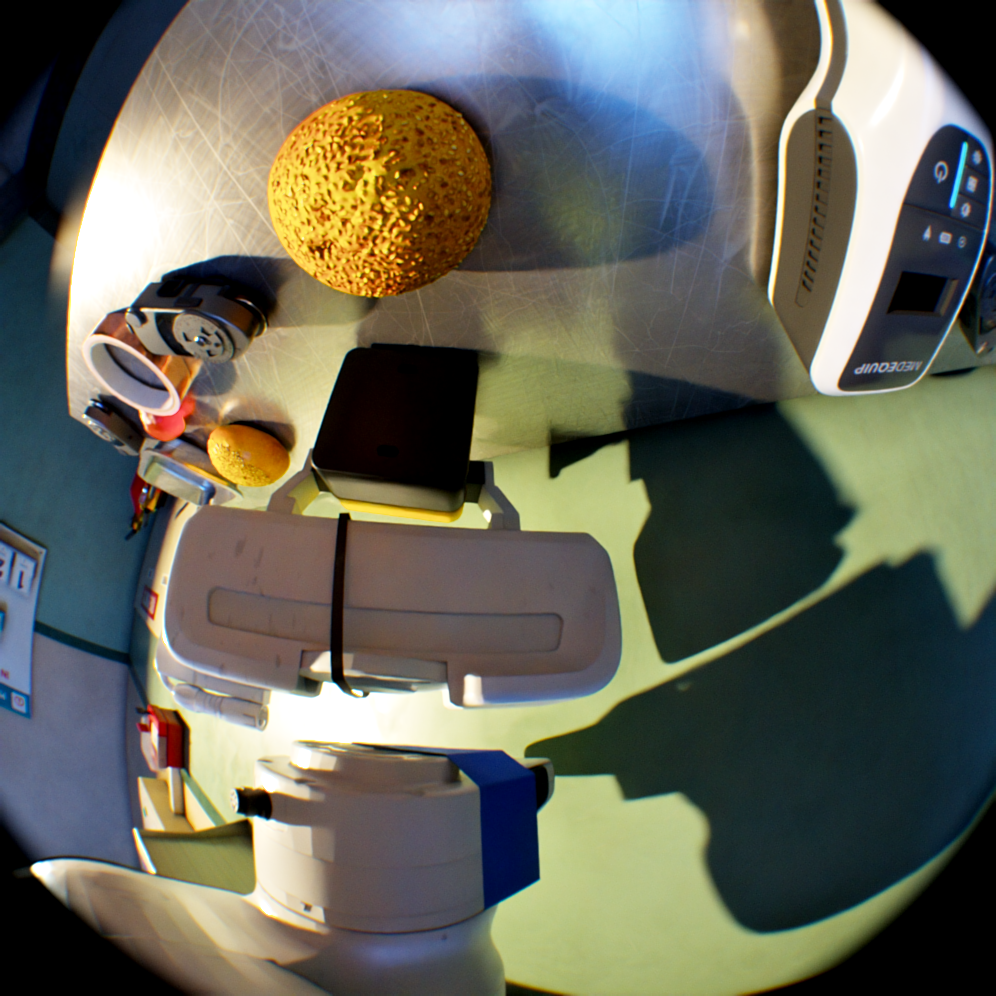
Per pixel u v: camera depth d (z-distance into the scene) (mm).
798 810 81
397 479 143
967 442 87
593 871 115
